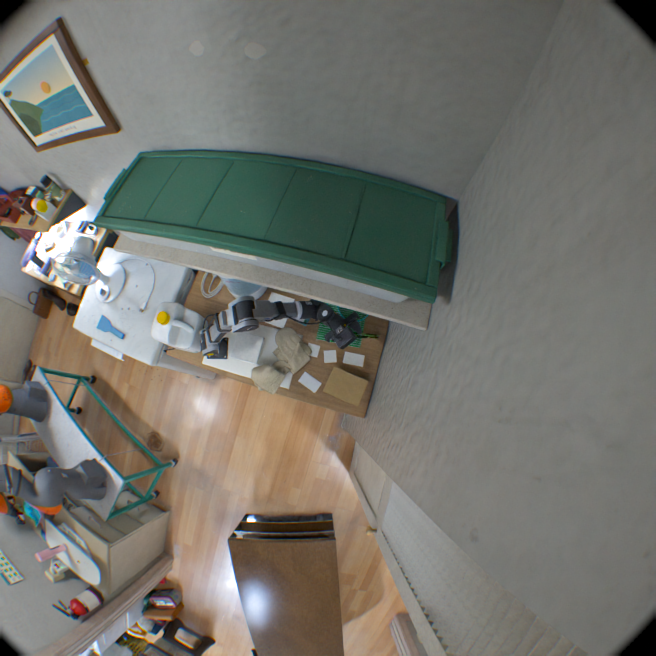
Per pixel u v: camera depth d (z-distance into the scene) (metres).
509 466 0.203
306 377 1.119
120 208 0.555
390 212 0.536
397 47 0.270
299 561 1.218
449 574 0.326
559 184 0.196
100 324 1.119
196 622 1.355
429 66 0.286
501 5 0.121
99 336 1.109
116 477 1.099
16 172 0.696
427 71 0.297
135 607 1.147
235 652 1.260
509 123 0.308
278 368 1.126
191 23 0.245
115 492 1.076
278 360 1.136
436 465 0.357
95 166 0.707
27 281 1.738
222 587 1.494
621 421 0.096
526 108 0.246
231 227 0.529
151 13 0.198
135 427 1.809
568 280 0.184
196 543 1.595
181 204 0.548
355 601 1.474
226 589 1.490
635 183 0.088
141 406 1.850
